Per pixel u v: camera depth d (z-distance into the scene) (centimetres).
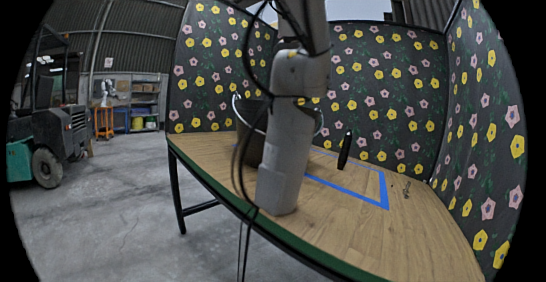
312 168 59.9
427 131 55.8
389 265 15.6
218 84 95.9
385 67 67.1
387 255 17.9
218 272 74.0
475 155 18.8
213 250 90.7
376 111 77.0
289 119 24.6
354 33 73.6
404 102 63.5
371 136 81.4
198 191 160.0
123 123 336.4
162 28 316.2
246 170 49.0
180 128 84.7
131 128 347.7
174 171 83.4
